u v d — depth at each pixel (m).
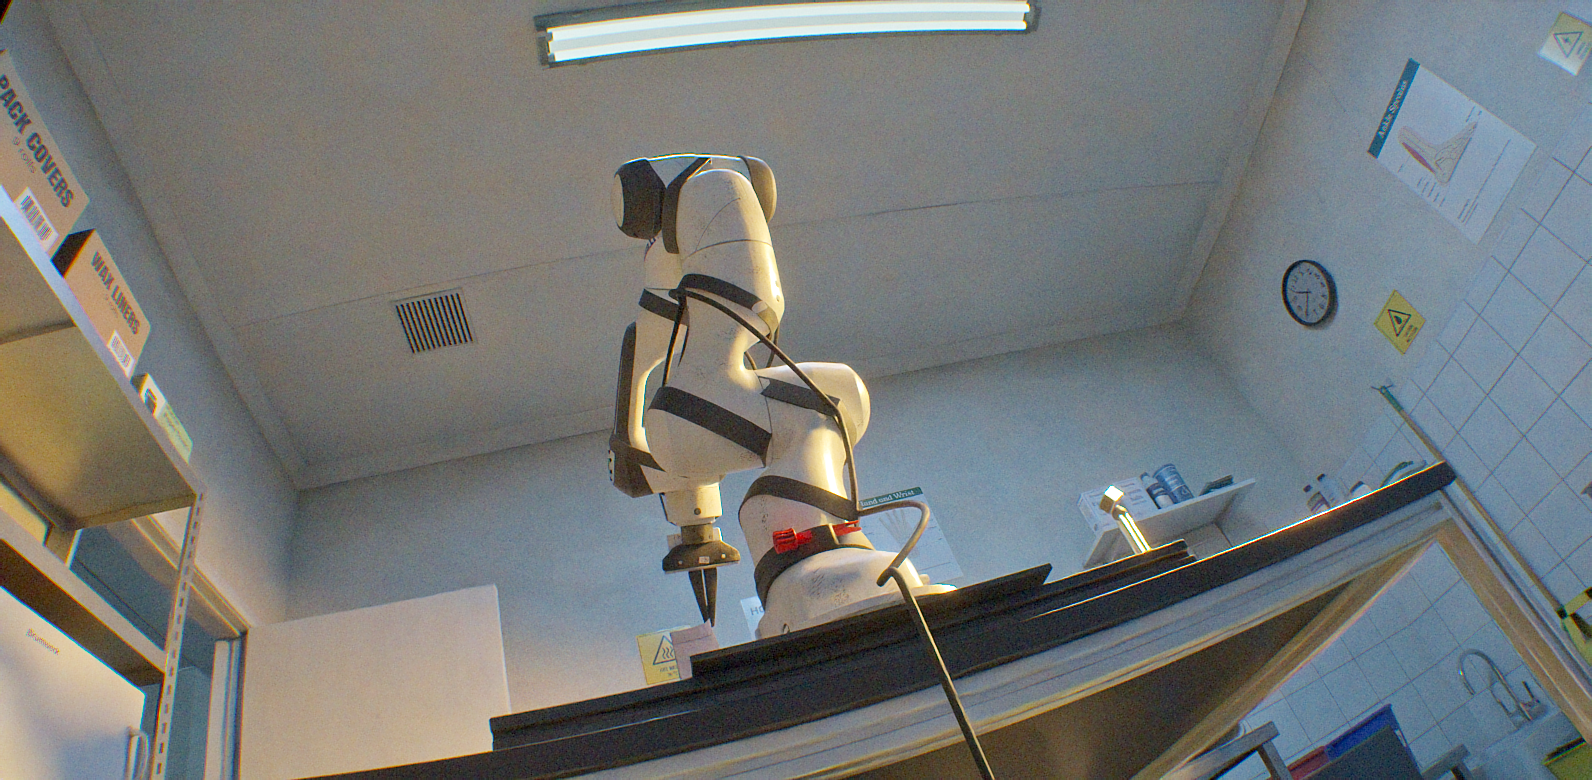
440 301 2.548
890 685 0.557
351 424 2.784
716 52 2.268
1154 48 2.716
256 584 2.275
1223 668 0.938
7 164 0.907
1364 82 2.508
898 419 3.320
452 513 2.840
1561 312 1.945
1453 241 2.306
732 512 2.947
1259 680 1.062
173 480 1.374
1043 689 0.573
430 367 2.737
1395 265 2.585
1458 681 2.485
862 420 0.895
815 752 0.528
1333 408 3.030
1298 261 3.012
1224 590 0.645
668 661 2.518
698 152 2.499
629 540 2.830
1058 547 2.926
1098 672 0.585
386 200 2.225
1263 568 0.664
